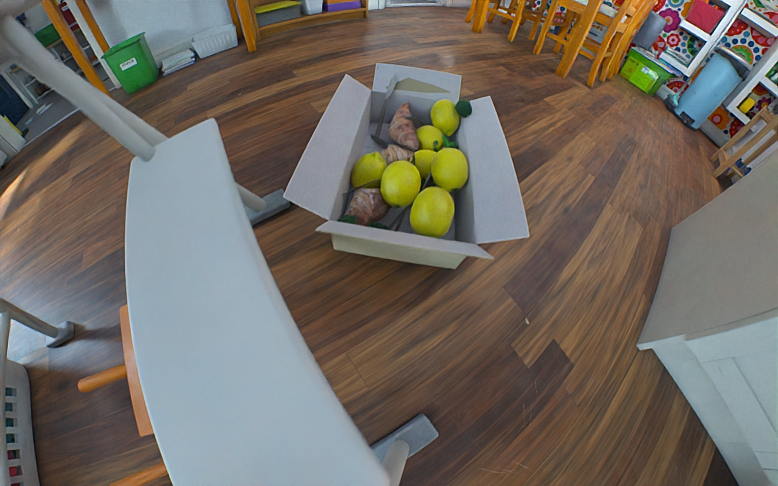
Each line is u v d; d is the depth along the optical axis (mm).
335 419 95
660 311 320
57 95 1307
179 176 184
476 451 266
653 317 329
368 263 459
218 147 204
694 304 239
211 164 190
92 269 423
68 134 816
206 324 119
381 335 385
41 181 618
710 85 731
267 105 767
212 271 137
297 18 1244
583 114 827
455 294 422
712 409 166
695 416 195
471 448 270
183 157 197
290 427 92
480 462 255
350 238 422
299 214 520
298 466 81
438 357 360
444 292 425
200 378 102
